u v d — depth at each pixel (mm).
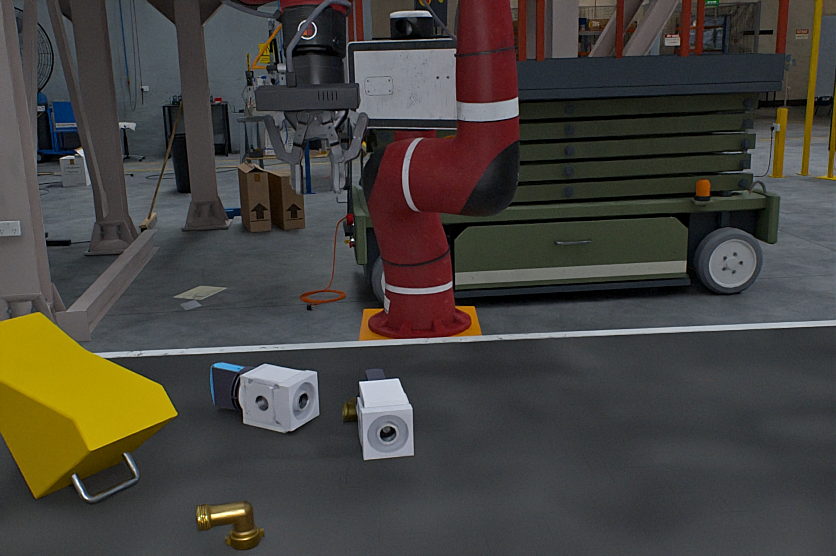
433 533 924
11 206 4678
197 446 1145
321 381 1361
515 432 1162
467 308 1909
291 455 1112
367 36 13457
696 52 6071
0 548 920
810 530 913
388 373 1387
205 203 7765
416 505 982
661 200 5234
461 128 1524
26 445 996
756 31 16561
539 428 1172
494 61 1462
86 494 995
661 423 1178
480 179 1522
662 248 5214
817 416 1189
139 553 902
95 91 6646
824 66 9829
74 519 973
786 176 9926
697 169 5233
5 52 4497
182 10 7378
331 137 1138
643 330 1565
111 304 5459
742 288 5323
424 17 1633
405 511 970
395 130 1702
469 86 1482
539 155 5103
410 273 1717
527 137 5069
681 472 1042
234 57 13641
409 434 1095
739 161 5251
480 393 1297
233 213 8339
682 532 915
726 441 1121
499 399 1273
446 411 1235
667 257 5231
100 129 6714
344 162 1149
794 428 1154
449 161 1543
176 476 1065
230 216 8271
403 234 1697
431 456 1099
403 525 941
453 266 5364
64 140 13644
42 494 1003
